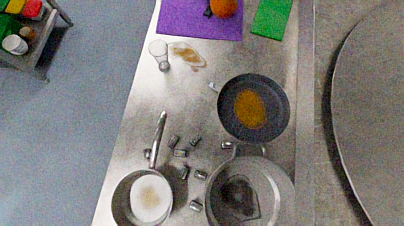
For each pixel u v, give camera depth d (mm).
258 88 847
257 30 932
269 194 724
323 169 141
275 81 805
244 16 961
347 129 139
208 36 919
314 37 173
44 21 1712
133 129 791
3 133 1646
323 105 155
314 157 143
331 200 135
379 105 139
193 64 880
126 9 2034
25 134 1647
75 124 1679
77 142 1636
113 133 1664
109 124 1685
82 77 1806
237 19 949
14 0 1683
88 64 1845
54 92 1759
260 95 838
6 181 1540
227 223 694
